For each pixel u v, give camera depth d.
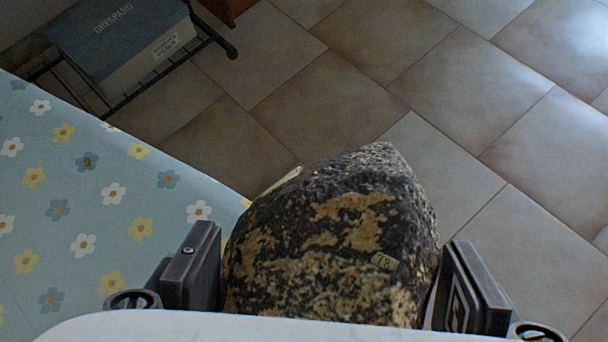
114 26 1.526
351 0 1.727
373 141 1.470
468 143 1.431
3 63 1.717
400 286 0.137
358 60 1.608
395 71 1.572
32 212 0.461
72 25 1.549
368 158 0.164
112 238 0.439
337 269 0.140
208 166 1.496
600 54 1.513
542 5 1.622
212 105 1.595
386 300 0.135
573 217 1.300
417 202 0.148
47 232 0.449
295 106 1.557
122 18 1.538
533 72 1.512
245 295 0.152
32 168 0.482
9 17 1.644
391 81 1.557
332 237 0.145
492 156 1.404
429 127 1.469
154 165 0.470
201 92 1.623
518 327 0.117
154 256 0.427
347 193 0.150
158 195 0.454
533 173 1.367
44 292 0.424
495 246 1.290
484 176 1.381
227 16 1.674
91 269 0.428
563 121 1.427
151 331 0.083
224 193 0.450
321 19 1.704
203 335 0.082
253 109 1.570
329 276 0.141
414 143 1.451
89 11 1.568
